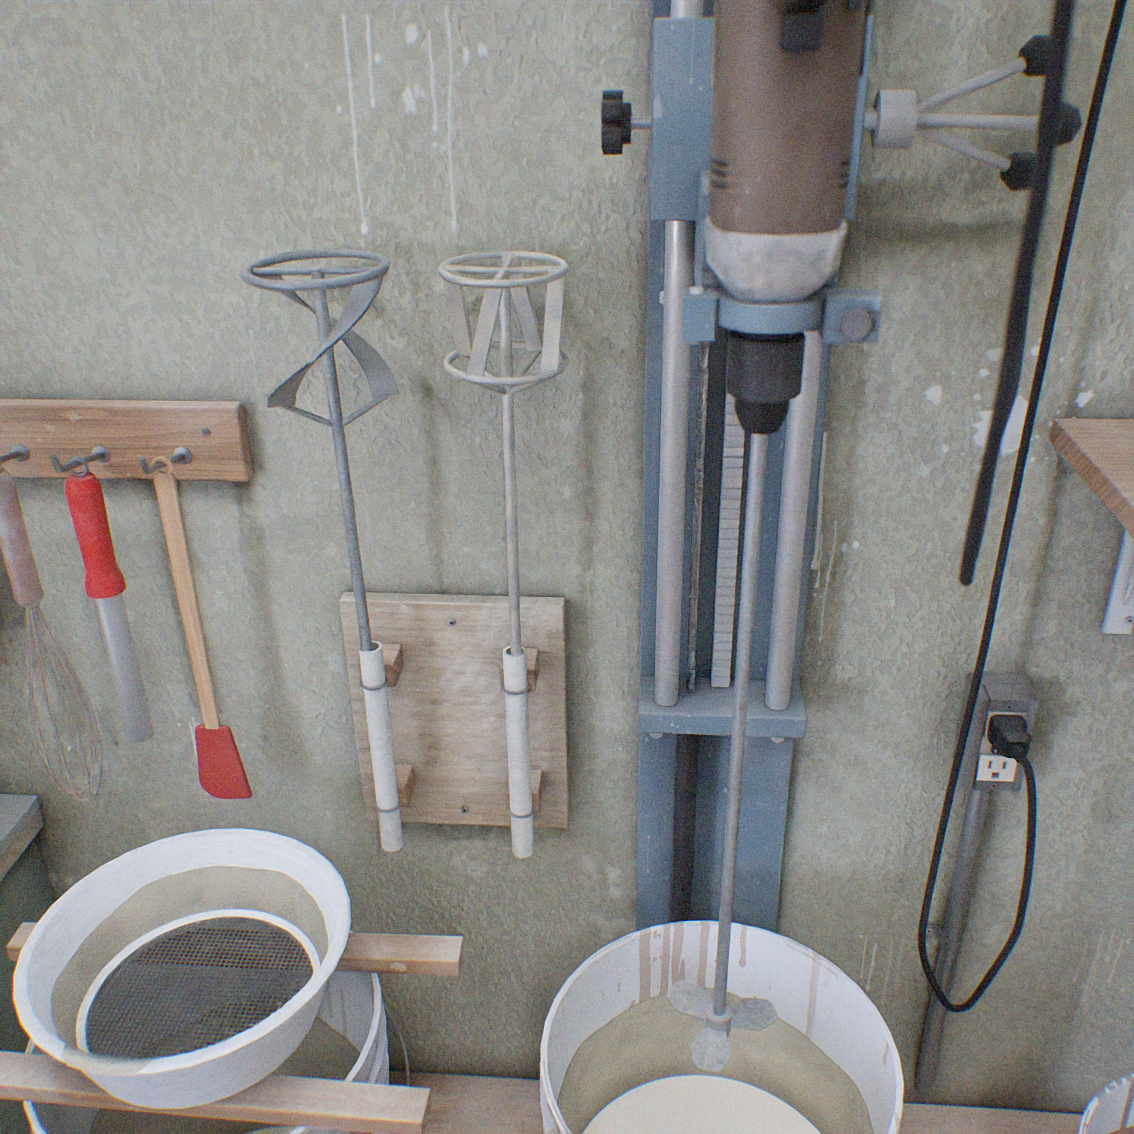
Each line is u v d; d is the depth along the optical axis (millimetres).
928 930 1174
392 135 860
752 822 1119
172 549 971
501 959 1253
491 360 935
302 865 1004
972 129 823
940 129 825
